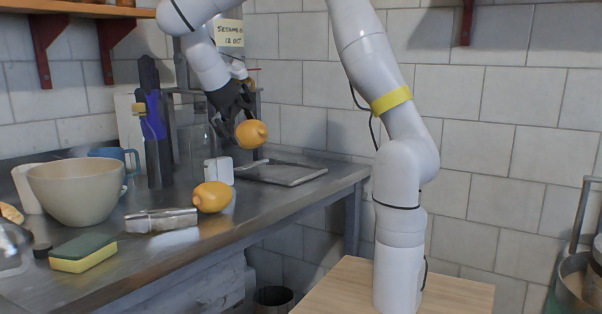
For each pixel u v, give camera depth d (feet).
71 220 2.997
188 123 5.298
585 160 3.795
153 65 3.771
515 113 3.981
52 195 2.847
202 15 2.854
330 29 4.699
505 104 4.003
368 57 2.509
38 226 3.097
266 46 5.184
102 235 2.697
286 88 5.200
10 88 3.666
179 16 2.823
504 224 4.306
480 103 4.118
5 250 2.717
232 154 5.253
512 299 4.471
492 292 3.080
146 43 4.633
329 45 4.757
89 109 4.258
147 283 2.577
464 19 3.944
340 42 2.585
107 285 2.358
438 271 4.819
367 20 2.532
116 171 3.032
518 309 4.468
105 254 2.616
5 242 2.723
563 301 2.963
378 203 2.630
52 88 3.897
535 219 4.143
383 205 2.600
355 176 4.565
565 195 3.951
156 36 4.717
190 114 5.298
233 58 3.370
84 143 4.278
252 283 5.867
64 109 4.061
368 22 2.527
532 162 4.019
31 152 3.894
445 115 4.314
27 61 3.738
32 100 3.822
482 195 4.341
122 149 3.967
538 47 3.746
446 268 4.760
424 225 2.647
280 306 5.104
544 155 3.951
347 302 2.937
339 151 5.058
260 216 3.355
